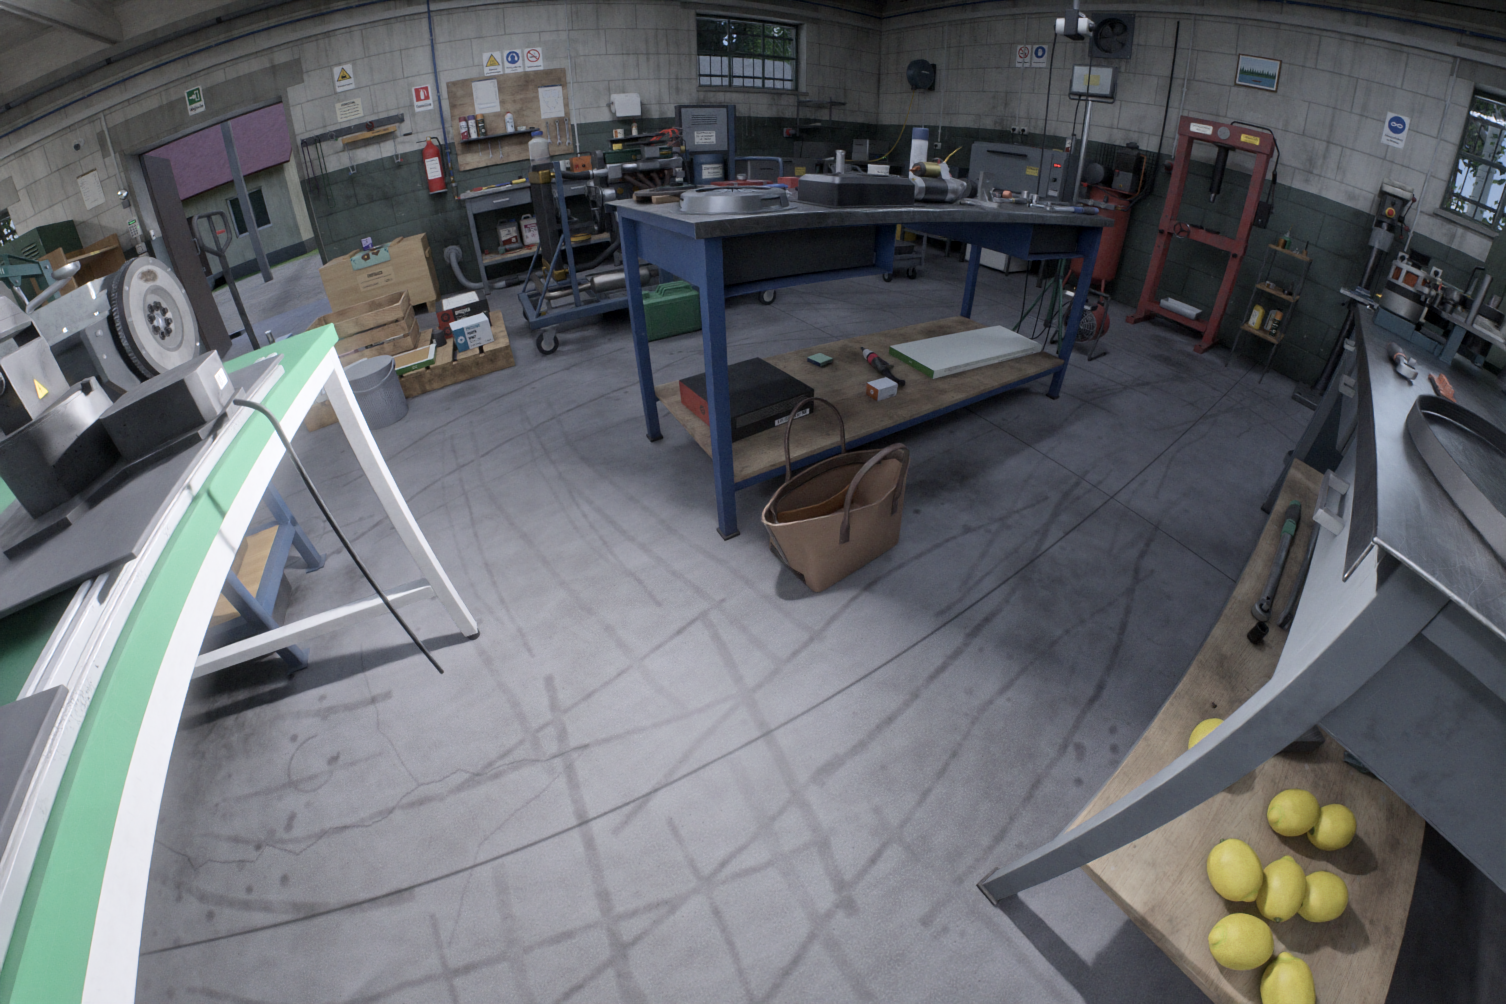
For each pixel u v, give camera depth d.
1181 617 1.086
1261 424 1.980
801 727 0.934
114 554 0.158
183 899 0.412
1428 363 0.486
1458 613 0.121
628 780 0.833
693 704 0.976
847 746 0.898
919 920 0.620
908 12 4.088
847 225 1.051
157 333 0.580
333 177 2.832
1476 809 0.105
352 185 2.961
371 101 2.690
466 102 3.113
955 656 1.059
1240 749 0.260
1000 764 0.841
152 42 1.303
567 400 2.075
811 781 0.840
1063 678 0.986
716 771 0.857
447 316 2.437
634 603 1.195
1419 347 0.597
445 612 1.137
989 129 4.074
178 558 0.218
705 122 2.798
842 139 5.140
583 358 2.452
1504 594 0.103
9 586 0.116
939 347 1.938
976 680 1.004
